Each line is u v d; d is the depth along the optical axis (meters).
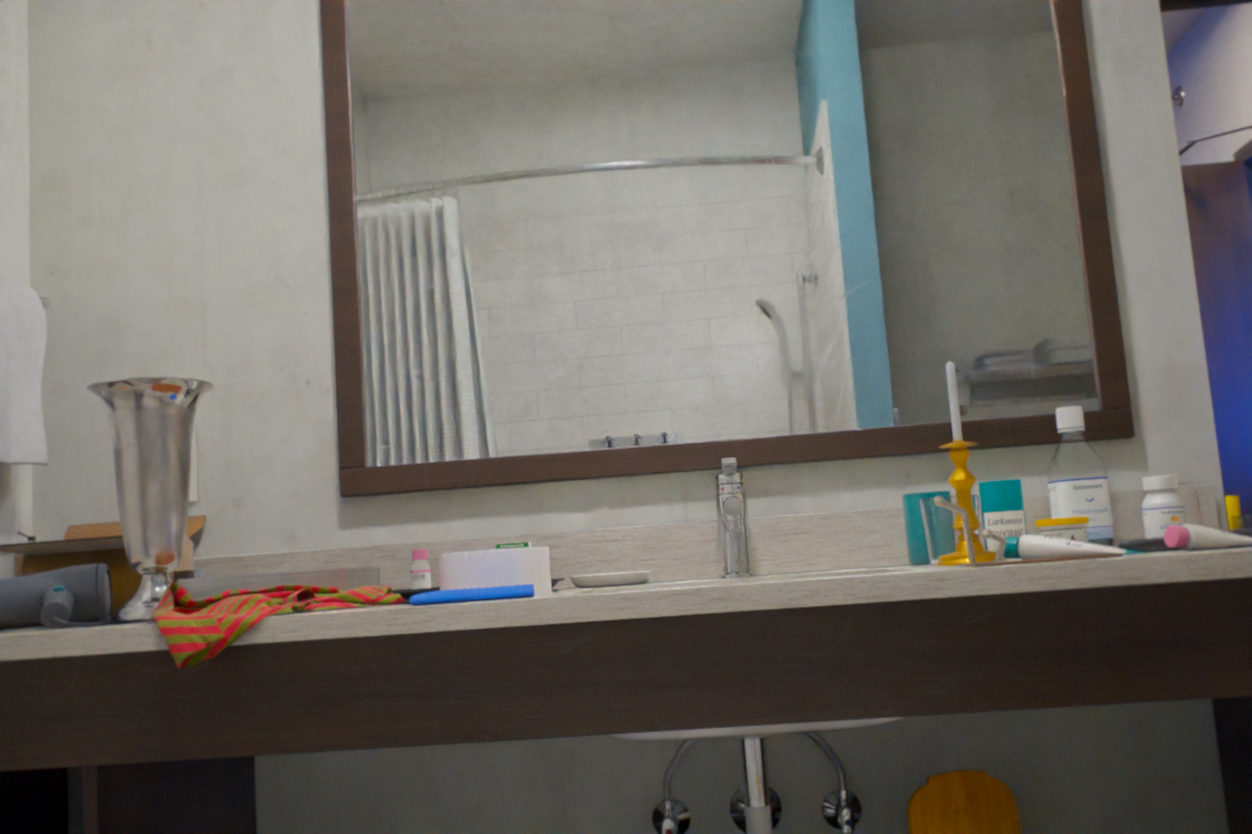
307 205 2.042
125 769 1.522
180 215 2.058
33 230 2.077
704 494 1.930
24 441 1.834
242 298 2.032
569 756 1.898
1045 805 1.832
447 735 1.405
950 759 1.851
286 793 1.927
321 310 2.018
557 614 1.387
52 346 2.049
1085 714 1.843
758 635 1.390
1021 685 1.360
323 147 2.052
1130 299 1.912
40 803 1.873
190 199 2.060
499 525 1.951
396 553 1.939
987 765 1.846
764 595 1.371
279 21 2.086
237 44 2.087
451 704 1.409
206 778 1.752
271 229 2.042
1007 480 1.804
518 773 1.901
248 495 1.990
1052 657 1.361
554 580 1.759
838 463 1.918
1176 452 1.878
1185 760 1.824
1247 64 3.837
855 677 1.376
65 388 2.038
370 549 1.943
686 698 1.388
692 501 1.930
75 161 2.086
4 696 1.454
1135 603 1.361
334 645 1.429
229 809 1.822
